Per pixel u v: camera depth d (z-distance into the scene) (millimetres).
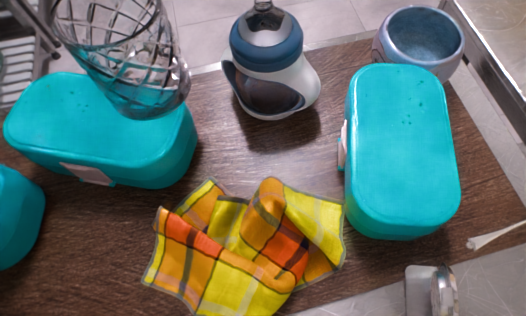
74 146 314
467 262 327
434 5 1755
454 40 407
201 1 1785
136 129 322
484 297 313
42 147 315
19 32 1696
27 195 321
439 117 324
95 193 360
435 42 433
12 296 314
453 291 259
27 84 1319
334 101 410
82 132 321
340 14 1730
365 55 442
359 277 319
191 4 1775
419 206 285
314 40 1650
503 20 473
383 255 328
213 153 380
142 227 343
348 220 336
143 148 313
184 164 351
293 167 371
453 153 308
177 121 327
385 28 385
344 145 325
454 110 403
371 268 323
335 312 308
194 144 371
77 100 338
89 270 324
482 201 351
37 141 317
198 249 303
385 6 1754
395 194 290
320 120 398
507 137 389
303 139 387
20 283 319
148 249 333
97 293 315
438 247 331
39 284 319
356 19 1713
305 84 350
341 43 456
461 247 331
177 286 314
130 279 320
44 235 340
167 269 321
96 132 321
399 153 307
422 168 301
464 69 434
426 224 279
